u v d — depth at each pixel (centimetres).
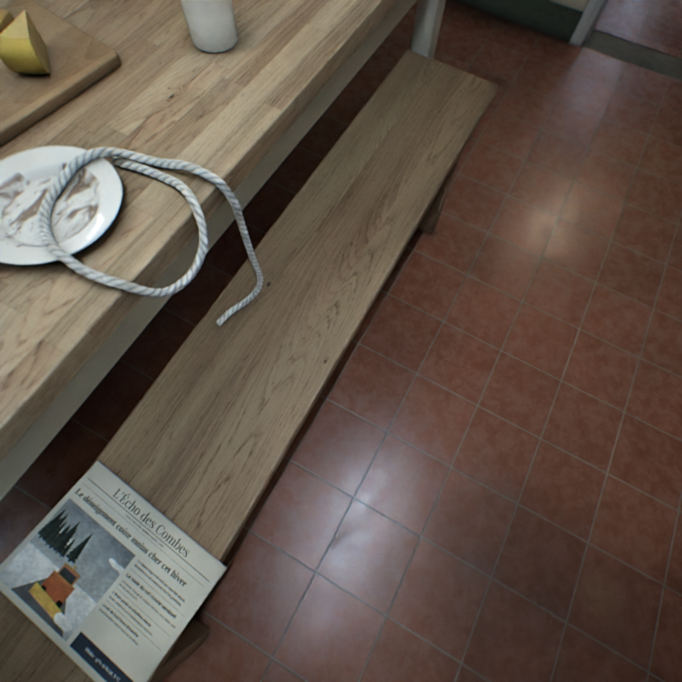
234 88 68.8
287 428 79.4
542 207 161.6
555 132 177.8
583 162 171.9
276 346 85.6
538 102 184.5
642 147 176.8
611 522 118.5
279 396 81.7
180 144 63.6
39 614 65.8
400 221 99.4
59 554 69.0
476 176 166.0
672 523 119.2
